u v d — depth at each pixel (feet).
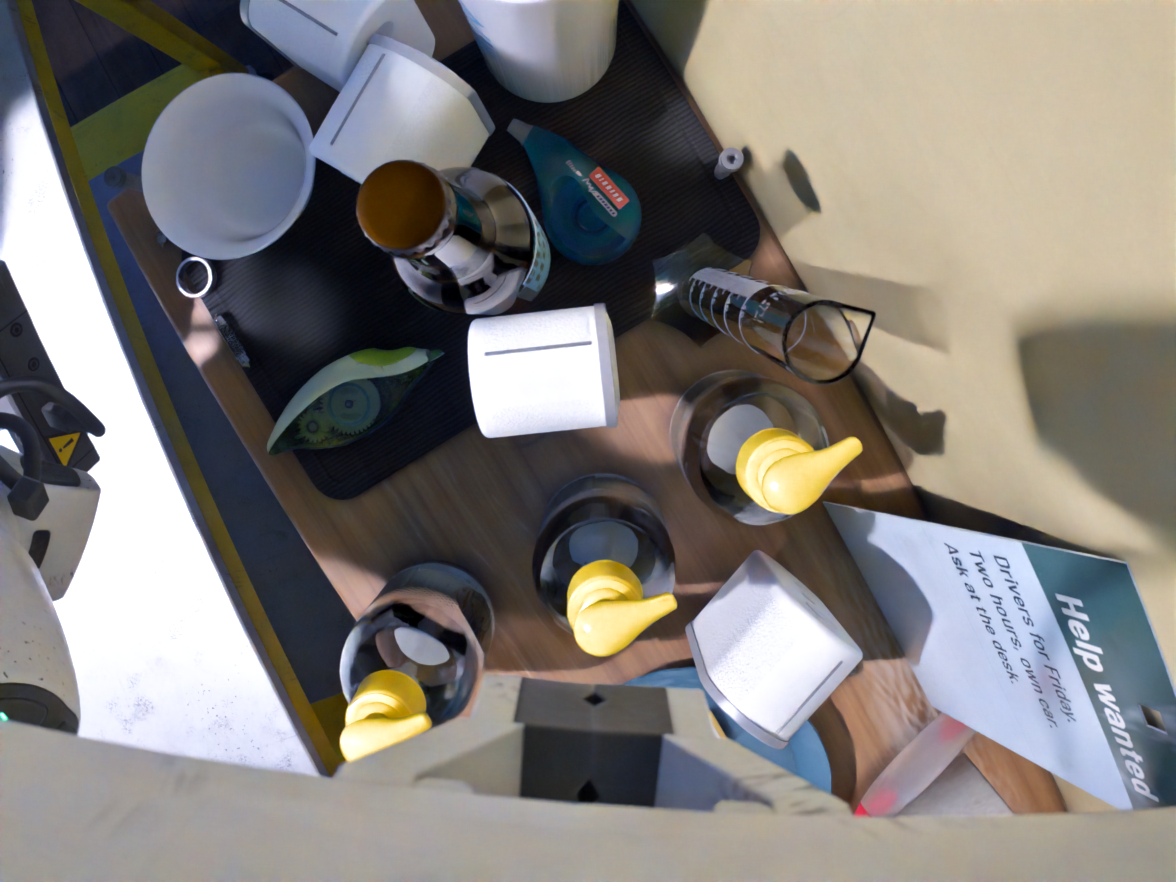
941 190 0.773
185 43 3.131
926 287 0.952
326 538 1.555
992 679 1.258
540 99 1.358
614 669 1.581
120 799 0.194
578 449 1.525
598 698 0.365
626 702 0.359
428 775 0.281
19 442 1.333
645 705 0.357
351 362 1.440
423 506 1.544
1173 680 0.816
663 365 1.503
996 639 1.174
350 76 1.084
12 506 1.027
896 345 1.183
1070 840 0.205
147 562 2.042
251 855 0.182
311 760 2.111
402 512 1.546
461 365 1.497
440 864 0.188
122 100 3.504
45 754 0.207
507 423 1.131
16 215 1.924
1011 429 0.936
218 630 2.063
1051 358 0.745
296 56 1.154
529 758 0.333
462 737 0.311
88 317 1.959
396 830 0.199
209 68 3.453
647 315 1.480
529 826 0.207
